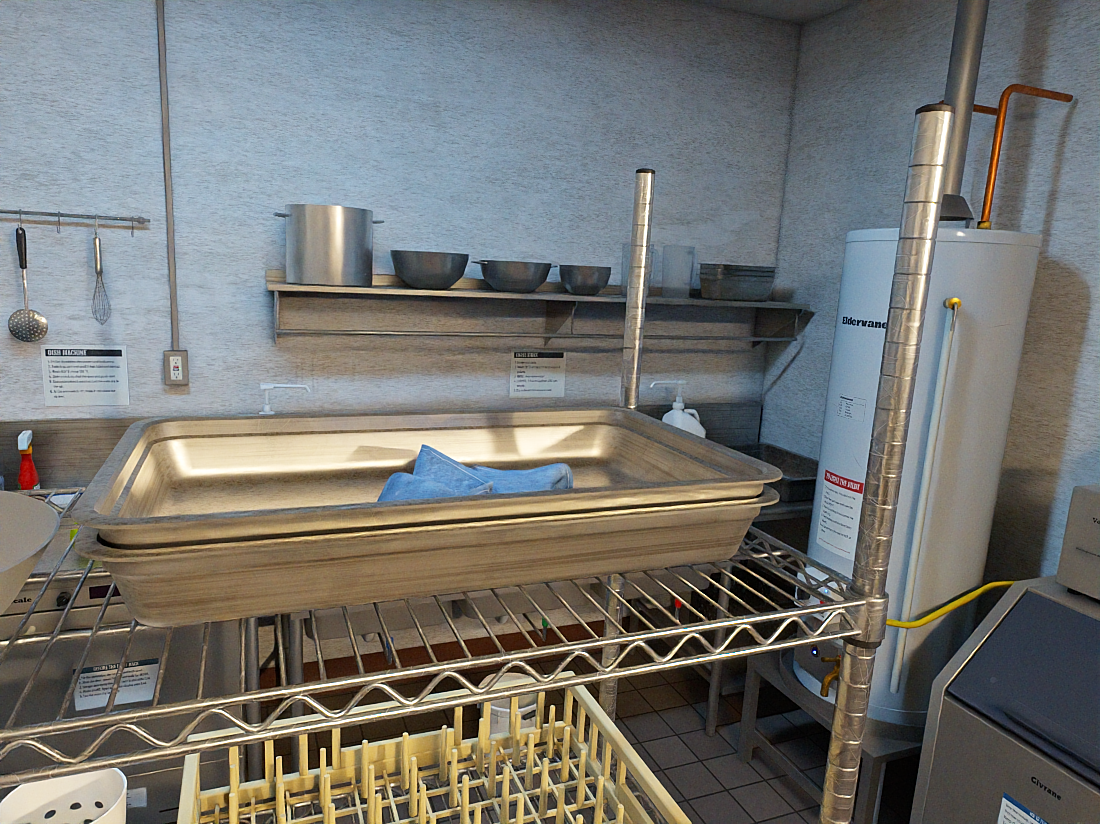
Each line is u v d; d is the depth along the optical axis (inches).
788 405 129.73
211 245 97.99
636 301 36.57
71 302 93.41
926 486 79.54
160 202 94.87
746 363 133.61
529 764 37.06
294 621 83.25
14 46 86.34
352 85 100.52
